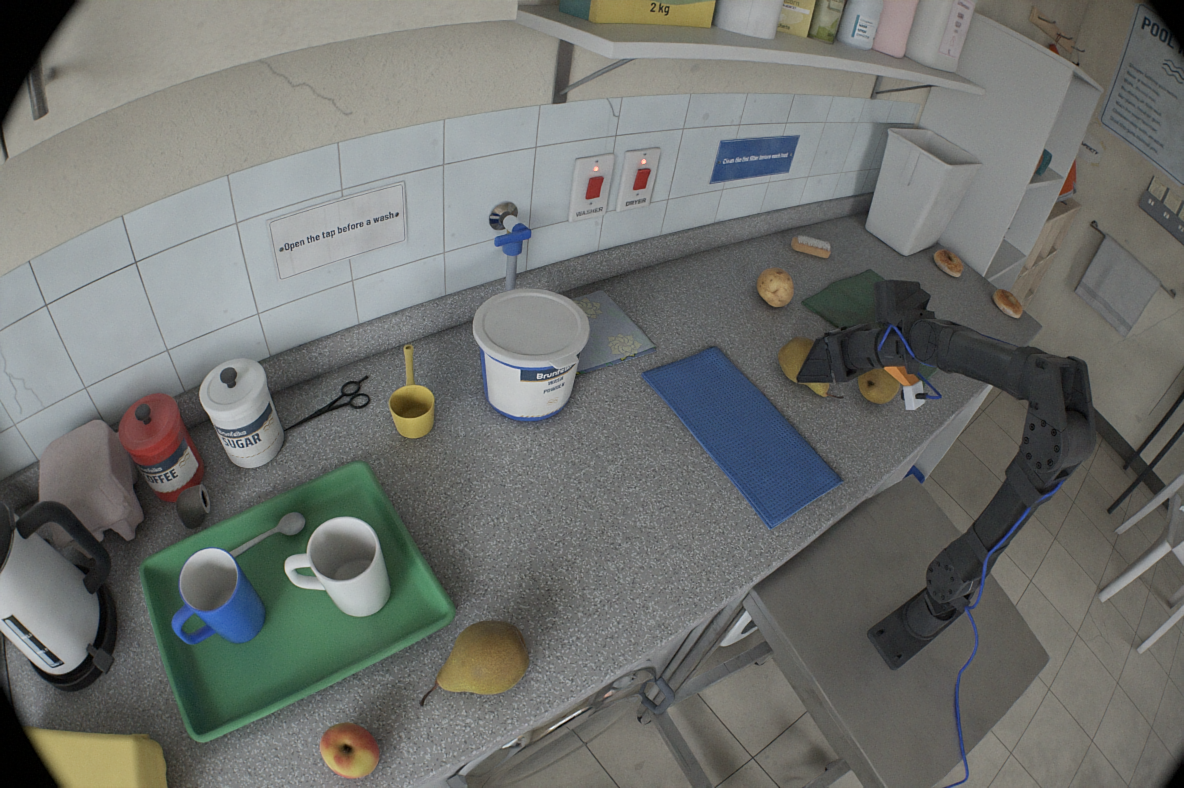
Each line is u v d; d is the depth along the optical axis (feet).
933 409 3.330
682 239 3.887
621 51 1.786
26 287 1.468
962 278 4.664
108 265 1.735
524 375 2.571
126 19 0.680
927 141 4.676
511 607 2.177
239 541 2.115
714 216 4.006
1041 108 3.675
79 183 1.438
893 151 4.272
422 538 2.318
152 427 1.970
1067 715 4.714
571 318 2.723
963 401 3.438
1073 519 6.856
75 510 1.679
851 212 5.025
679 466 2.768
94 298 1.761
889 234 4.696
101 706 1.444
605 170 3.114
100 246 1.660
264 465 2.408
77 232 1.546
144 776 1.192
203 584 1.798
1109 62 5.719
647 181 3.356
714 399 3.082
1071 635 5.489
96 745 1.169
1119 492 7.407
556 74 2.527
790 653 2.449
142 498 2.135
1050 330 8.762
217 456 2.386
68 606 1.419
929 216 4.370
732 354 3.378
